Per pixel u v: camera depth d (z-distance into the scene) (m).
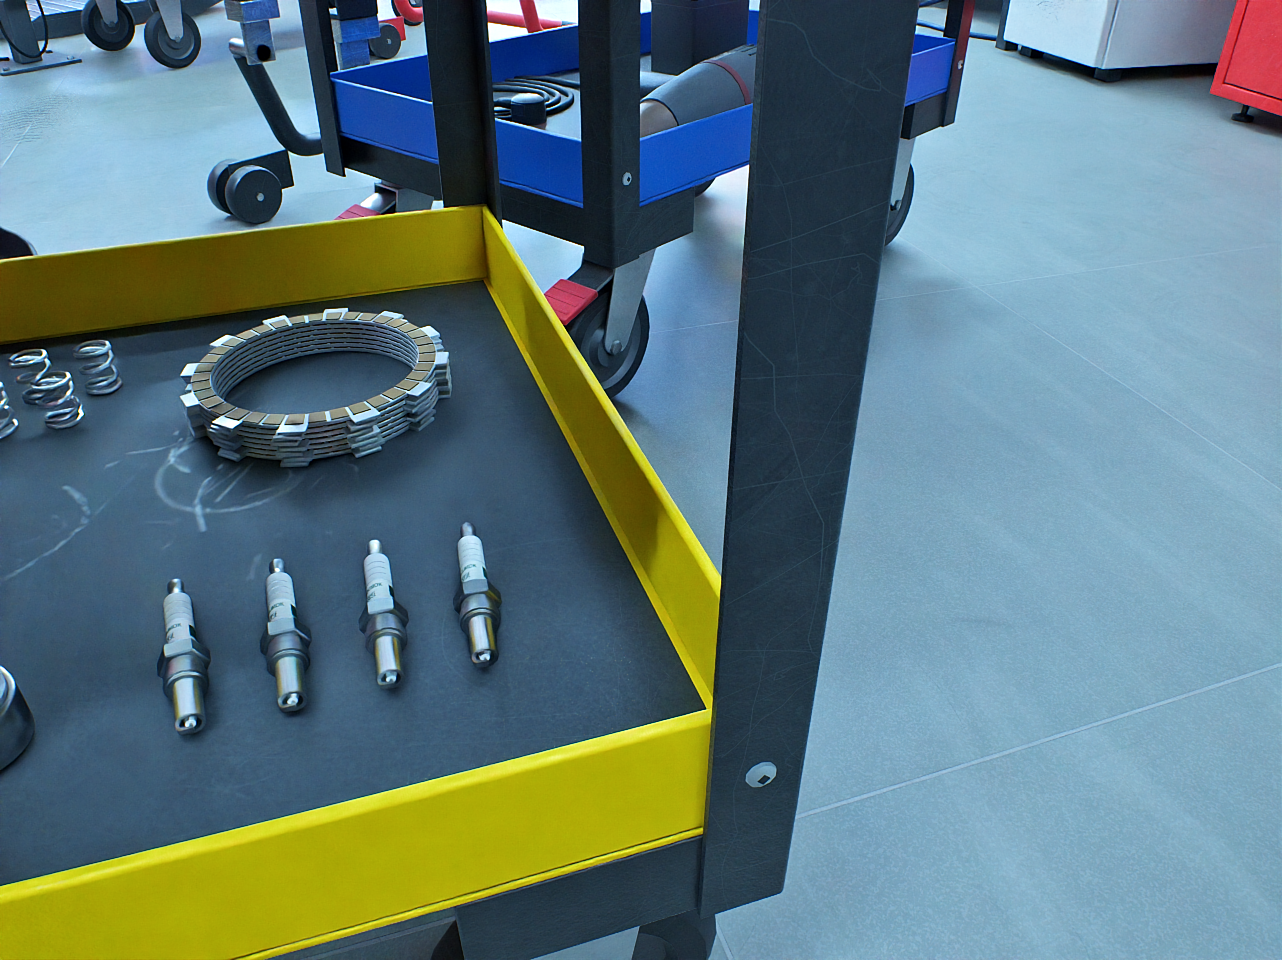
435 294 0.632
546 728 0.335
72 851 0.292
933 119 1.132
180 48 2.112
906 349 1.012
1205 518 0.773
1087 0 2.005
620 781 0.276
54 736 0.329
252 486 0.453
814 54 0.173
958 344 1.023
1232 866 0.514
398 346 0.552
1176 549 0.740
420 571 0.403
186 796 0.310
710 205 1.376
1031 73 2.126
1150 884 0.505
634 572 0.403
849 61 0.176
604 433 0.424
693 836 0.304
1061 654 0.647
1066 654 0.647
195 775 0.316
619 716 0.339
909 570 0.718
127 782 0.314
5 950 0.235
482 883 0.282
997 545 0.743
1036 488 0.806
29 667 0.355
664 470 0.825
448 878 0.275
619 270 0.838
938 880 0.508
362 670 0.356
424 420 0.494
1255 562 0.727
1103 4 1.968
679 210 0.827
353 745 0.328
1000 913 0.493
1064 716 0.602
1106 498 0.795
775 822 0.307
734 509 0.228
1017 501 0.791
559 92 1.084
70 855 0.291
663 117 0.827
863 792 0.555
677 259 1.210
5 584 0.394
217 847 0.239
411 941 0.479
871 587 0.702
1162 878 0.508
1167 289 1.150
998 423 0.891
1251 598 0.693
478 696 0.347
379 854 0.260
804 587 0.250
